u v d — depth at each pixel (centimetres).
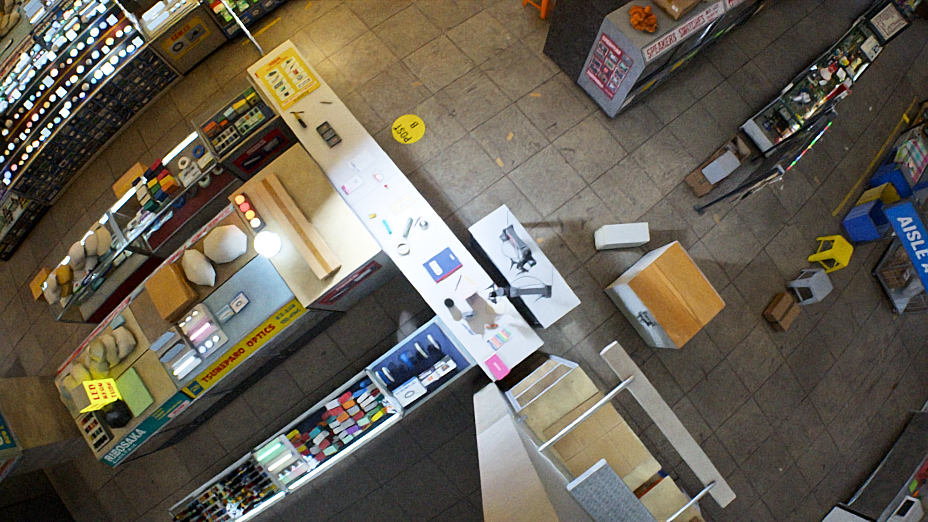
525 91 528.7
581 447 294.2
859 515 408.7
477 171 516.3
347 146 422.4
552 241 505.7
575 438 295.1
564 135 521.3
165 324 357.4
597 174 515.1
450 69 533.2
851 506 430.2
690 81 530.9
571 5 420.4
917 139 441.8
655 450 474.4
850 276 496.7
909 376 475.8
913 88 536.7
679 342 413.0
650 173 515.0
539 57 534.8
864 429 468.6
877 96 532.5
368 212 414.2
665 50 399.6
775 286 496.6
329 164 420.4
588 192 512.4
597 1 393.4
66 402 334.1
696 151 518.5
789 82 532.6
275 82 432.0
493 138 521.2
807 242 503.2
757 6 488.8
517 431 209.0
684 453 237.3
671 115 524.6
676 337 413.7
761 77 532.9
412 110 526.5
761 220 507.2
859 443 466.2
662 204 510.2
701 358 487.2
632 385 243.1
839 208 508.8
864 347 483.9
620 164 516.5
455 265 405.9
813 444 469.1
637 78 423.4
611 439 294.6
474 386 454.3
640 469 292.8
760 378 482.6
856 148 520.3
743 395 480.5
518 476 150.6
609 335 492.1
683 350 488.8
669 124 523.0
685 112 525.2
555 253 504.0
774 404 477.9
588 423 296.3
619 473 291.2
